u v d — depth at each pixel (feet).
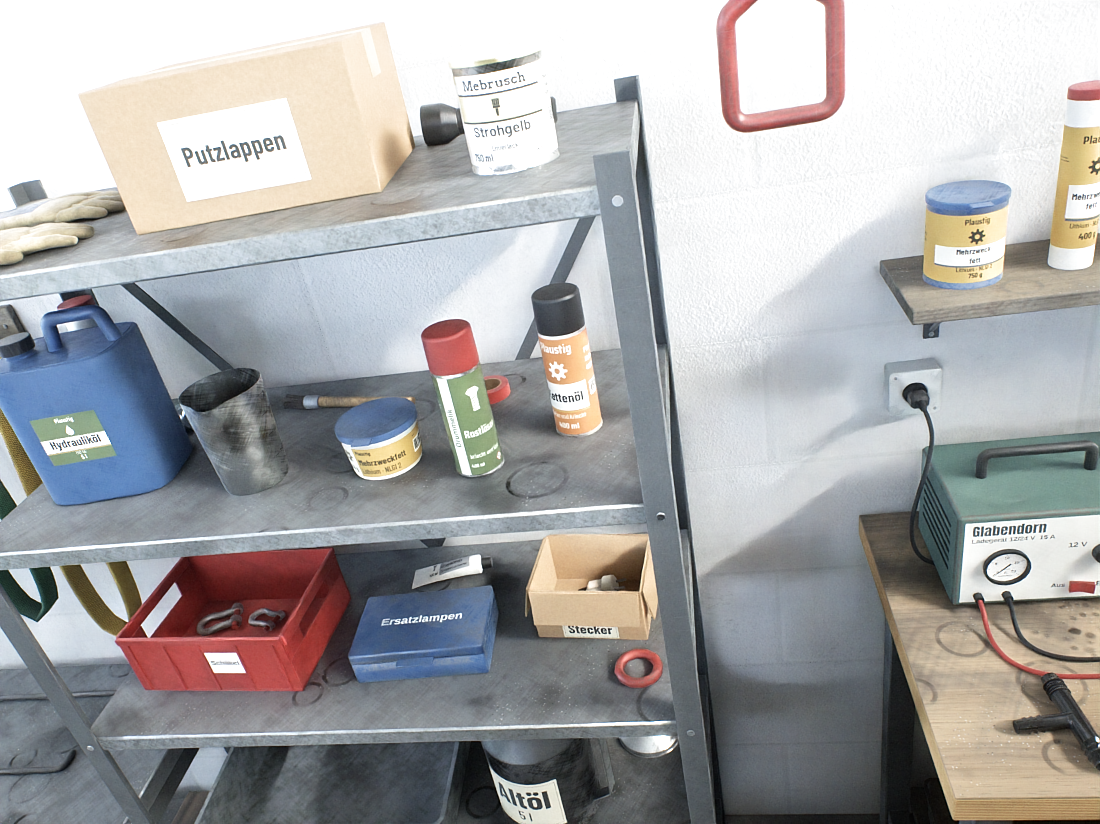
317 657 4.647
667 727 3.900
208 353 4.876
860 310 4.403
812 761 6.209
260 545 3.612
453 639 4.334
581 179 2.766
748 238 4.278
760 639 5.655
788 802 6.476
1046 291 3.630
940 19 3.686
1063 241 3.731
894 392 4.477
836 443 4.824
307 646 4.552
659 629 4.406
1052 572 4.039
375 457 3.702
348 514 3.586
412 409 3.797
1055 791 3.345
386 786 5.369
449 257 4.517
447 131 3.672
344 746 5.712
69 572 5.642
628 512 3.297
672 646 3.615
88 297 4.413
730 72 3.199
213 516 3.772
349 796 5.353
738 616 5.574
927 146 3.957
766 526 5.177
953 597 4.200
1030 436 4.660
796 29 3.770
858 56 3.797
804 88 3.890
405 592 5.046
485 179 3.014
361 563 5.377
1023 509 3.922
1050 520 3.893
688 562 4.820
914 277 3.996
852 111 3.917
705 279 4.415
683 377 4.721
